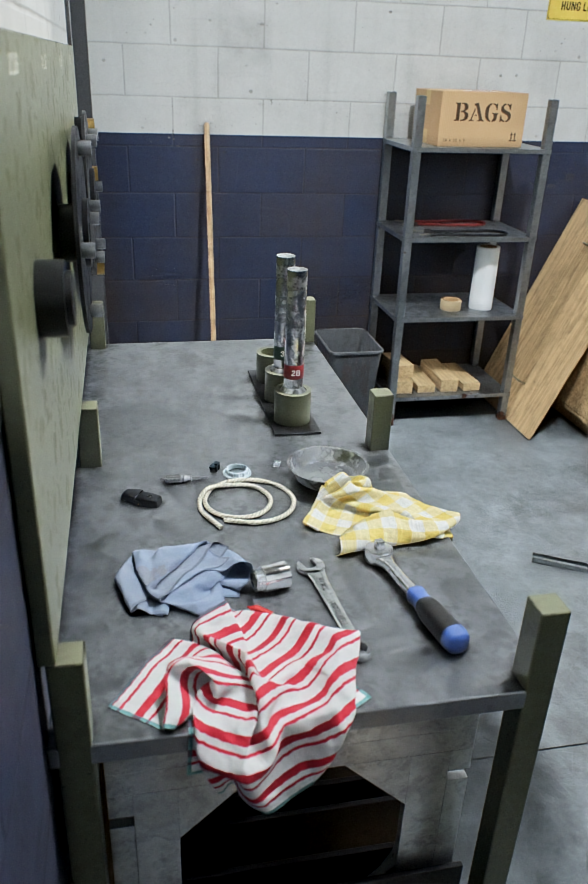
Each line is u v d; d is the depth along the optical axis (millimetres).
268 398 1767
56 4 1666
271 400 1762
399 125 3661
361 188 3755
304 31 3408
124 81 3356
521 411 3875
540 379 3818
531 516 3117
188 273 3771
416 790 1188
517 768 1040
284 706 938
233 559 1178
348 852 1275
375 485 1445
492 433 3819
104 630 1054
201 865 1347
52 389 936
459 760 1178
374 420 1547
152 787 1076
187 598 1106
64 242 1131
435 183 3815
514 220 3979
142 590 1122
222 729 903
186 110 3454
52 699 837
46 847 829
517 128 3401
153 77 3371
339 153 3663
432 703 955
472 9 3502
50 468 868
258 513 1328
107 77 3336
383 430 1561
